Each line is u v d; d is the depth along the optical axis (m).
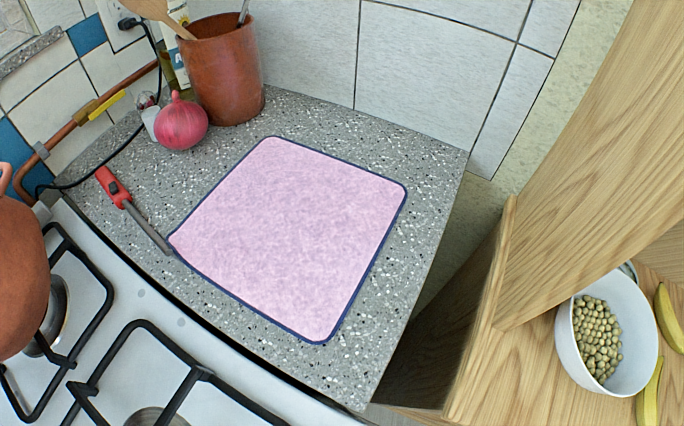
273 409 0.231
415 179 0.380
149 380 0.233
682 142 0.097
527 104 0.316
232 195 0.355
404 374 0.656
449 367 0.375
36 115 0.299
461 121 0.387
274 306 0.278
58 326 0.246
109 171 0.355
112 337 0.253
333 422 0.226
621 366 0.243
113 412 0.208
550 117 0.311
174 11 0.347
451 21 0.290
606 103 0.203
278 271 0.300
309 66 0.439
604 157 0.190
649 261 0.340
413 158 0.403
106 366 0.224
